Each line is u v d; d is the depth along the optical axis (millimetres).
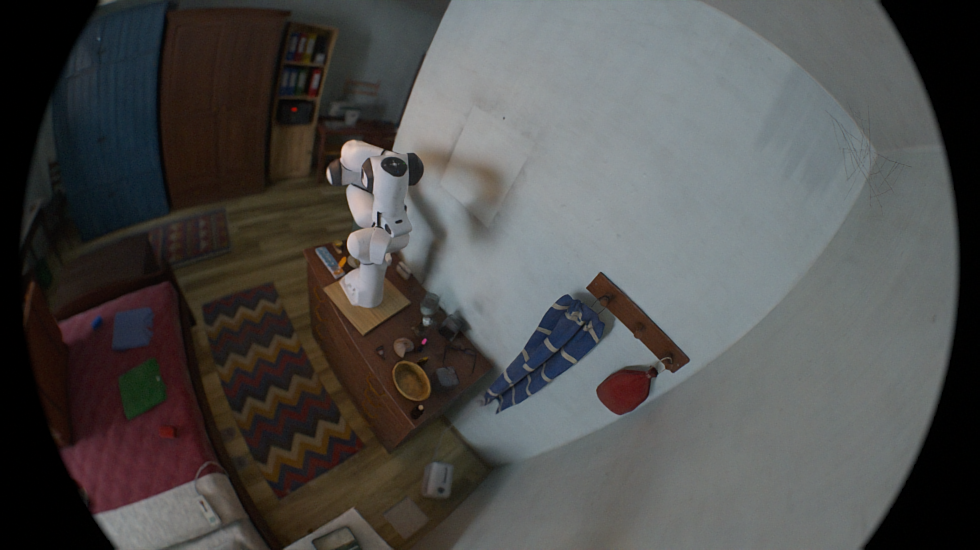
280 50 1770
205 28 786
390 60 2844
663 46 501
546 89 755
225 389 1062
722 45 395
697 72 473
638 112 615
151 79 634
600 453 750
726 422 380
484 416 1393
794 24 166
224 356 1190
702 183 563
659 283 704
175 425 491
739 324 562
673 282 676
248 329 1421
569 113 737
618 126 662
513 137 877
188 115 1173
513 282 1038
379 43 2547
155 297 740
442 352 1151
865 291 166
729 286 570
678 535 234
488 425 1396
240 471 797
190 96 1083
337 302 1061
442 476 1219
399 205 678
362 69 2683
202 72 1042
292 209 2445
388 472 1266
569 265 877
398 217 699
